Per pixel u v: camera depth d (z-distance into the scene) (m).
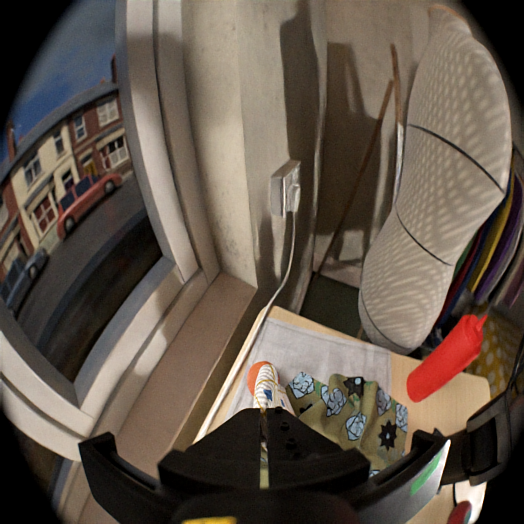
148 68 0.144
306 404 0.227
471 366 0.532
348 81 0.706
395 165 0.522
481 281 0.382
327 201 1.257
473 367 0.502
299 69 0.367
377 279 0.344
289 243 0.663
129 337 0.248
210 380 0.316
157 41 0.125
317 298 1.475
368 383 0.225
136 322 0.263
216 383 0.343
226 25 0.136
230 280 0.469
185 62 0.190
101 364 0.187
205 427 0.204
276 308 0.348
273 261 0.528
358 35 0.480
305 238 0.988
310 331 0.310
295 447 0.059
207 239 0.411
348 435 0.182
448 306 0.581
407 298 0.265
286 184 0.374
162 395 0.271
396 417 0.181
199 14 0.124
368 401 0.203
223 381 0.375
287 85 0.330
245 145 0.257
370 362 0.255
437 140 0.130
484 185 0.076
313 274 1.657
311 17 0.329
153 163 0.232
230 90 0.205
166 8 0.092
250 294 0.435
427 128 0.142
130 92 0.140
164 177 0.263
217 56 0.173
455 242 0.166
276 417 0.093
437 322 0.641
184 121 0.250
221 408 0.230
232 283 0.461
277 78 0.280
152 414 0.241
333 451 0.052
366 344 0.278
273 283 0.579
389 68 0.511
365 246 1.280
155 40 0.123
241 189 0.306
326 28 0.540
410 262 0.256
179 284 0.365
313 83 0.522
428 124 0.137
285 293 0.795
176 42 0.153
